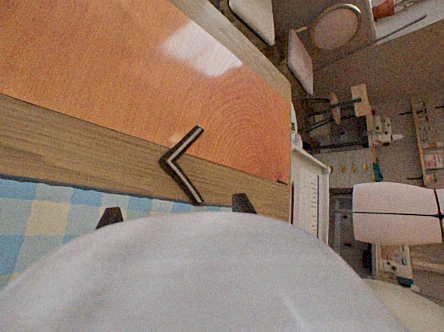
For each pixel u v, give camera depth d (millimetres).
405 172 2271
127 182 245
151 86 279
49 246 180
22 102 176
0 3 171
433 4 1511
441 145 2030
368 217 958
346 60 1970
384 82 2198
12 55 173
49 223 182
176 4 323
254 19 1105
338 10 1367
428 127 2124
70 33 208
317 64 2096
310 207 774
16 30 176
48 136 189
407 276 1763
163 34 299
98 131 225
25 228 169
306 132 2690
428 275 1950
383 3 1489
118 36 248
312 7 1479
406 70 1971
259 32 1164
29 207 173
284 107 570
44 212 180
